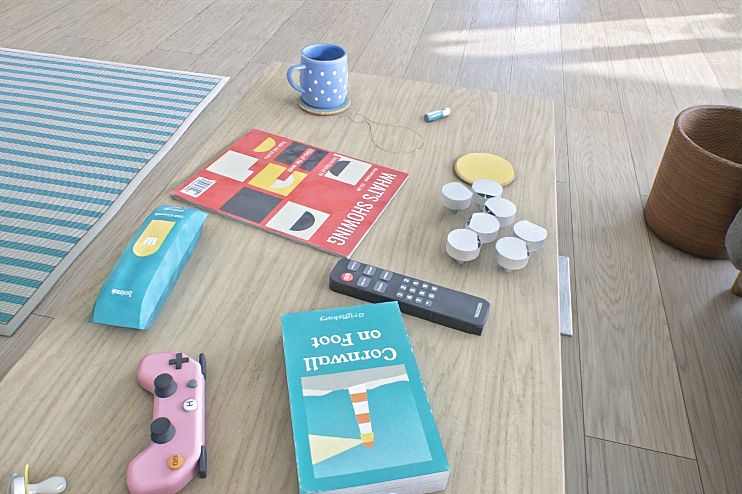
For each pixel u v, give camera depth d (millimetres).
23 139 1691
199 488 508
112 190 1524
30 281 1267
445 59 2237
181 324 647
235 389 586
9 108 1822
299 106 1028
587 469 992
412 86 1108
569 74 2177
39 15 2414
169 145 1697
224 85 2005
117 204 1480
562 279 746
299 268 721
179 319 652
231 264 722
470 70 2171
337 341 591
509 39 2411
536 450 548
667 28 2575
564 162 1718
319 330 601
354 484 479
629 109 1985
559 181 1642
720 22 2658
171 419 529
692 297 1314
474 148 948
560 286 736
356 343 590
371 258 740
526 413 578
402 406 537
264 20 2466
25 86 1935
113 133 1735
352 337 596
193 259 726
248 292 687
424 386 597
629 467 998
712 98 2072
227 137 945
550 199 850
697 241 1389
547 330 660
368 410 532
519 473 530
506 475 528
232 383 591
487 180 816
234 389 586
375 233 777
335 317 615
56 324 640
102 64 2080
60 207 1462
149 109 1851
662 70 2236
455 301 664
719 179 1272
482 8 2678
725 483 982
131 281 624
